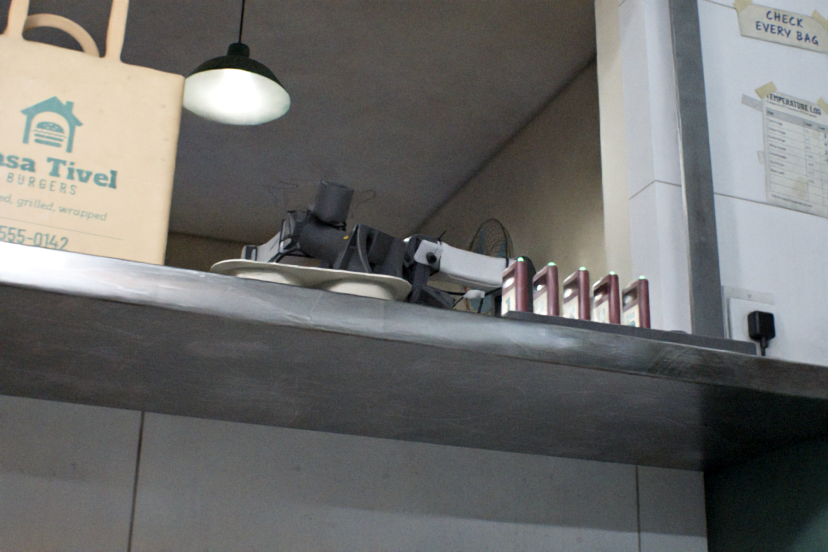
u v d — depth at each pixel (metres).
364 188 5.686
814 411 1.245
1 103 1.078
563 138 4.664
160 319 0.993
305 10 4.246
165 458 1.302
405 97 4.837
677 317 1.636
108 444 1.283
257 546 1.308
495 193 5.234
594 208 4.325
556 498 1.470
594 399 1.212
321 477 1.363
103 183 1.098
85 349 1.082
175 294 0.972
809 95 1.890
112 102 1.128
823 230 1.801
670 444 1.406
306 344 1.051
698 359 1.154
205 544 1.287
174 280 0.976
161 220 1.111
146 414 1.310
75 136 1.100
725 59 1.843
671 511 1.528
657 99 1.759
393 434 1.381
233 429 1.343
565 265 4.476
